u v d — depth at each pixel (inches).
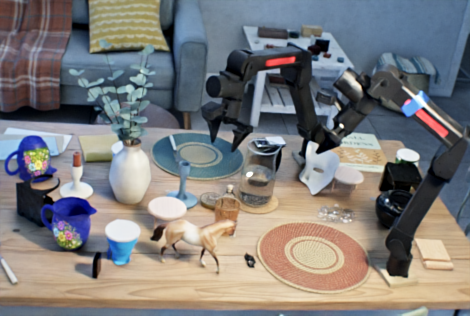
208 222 77.18
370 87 63.78
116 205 77.90
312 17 182.59
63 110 161.61
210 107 74.51
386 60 181.98
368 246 76.76
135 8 154.36
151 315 68.10
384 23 185.90
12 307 65.55
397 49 190.14
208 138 94.47
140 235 73.48
